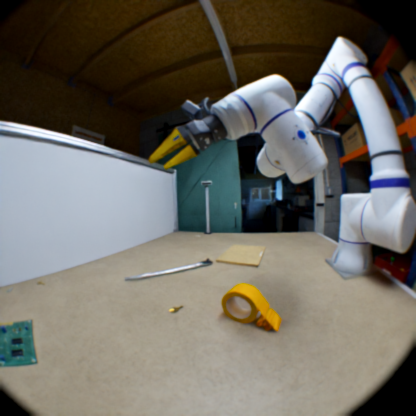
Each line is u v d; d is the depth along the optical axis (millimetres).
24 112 566
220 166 1536
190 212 1681
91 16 313
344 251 350
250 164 5334
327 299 250
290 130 226
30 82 498
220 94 1488
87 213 649
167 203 1377
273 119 239
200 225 1619
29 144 348
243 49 801
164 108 1793
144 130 1982
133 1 304
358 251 293
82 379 82
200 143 311
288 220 2951
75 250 565
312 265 473
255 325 251
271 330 222
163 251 862
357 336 85
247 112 251
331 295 258
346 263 321
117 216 838
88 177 655
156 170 1226
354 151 693
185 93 1595
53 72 666
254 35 646
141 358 171
